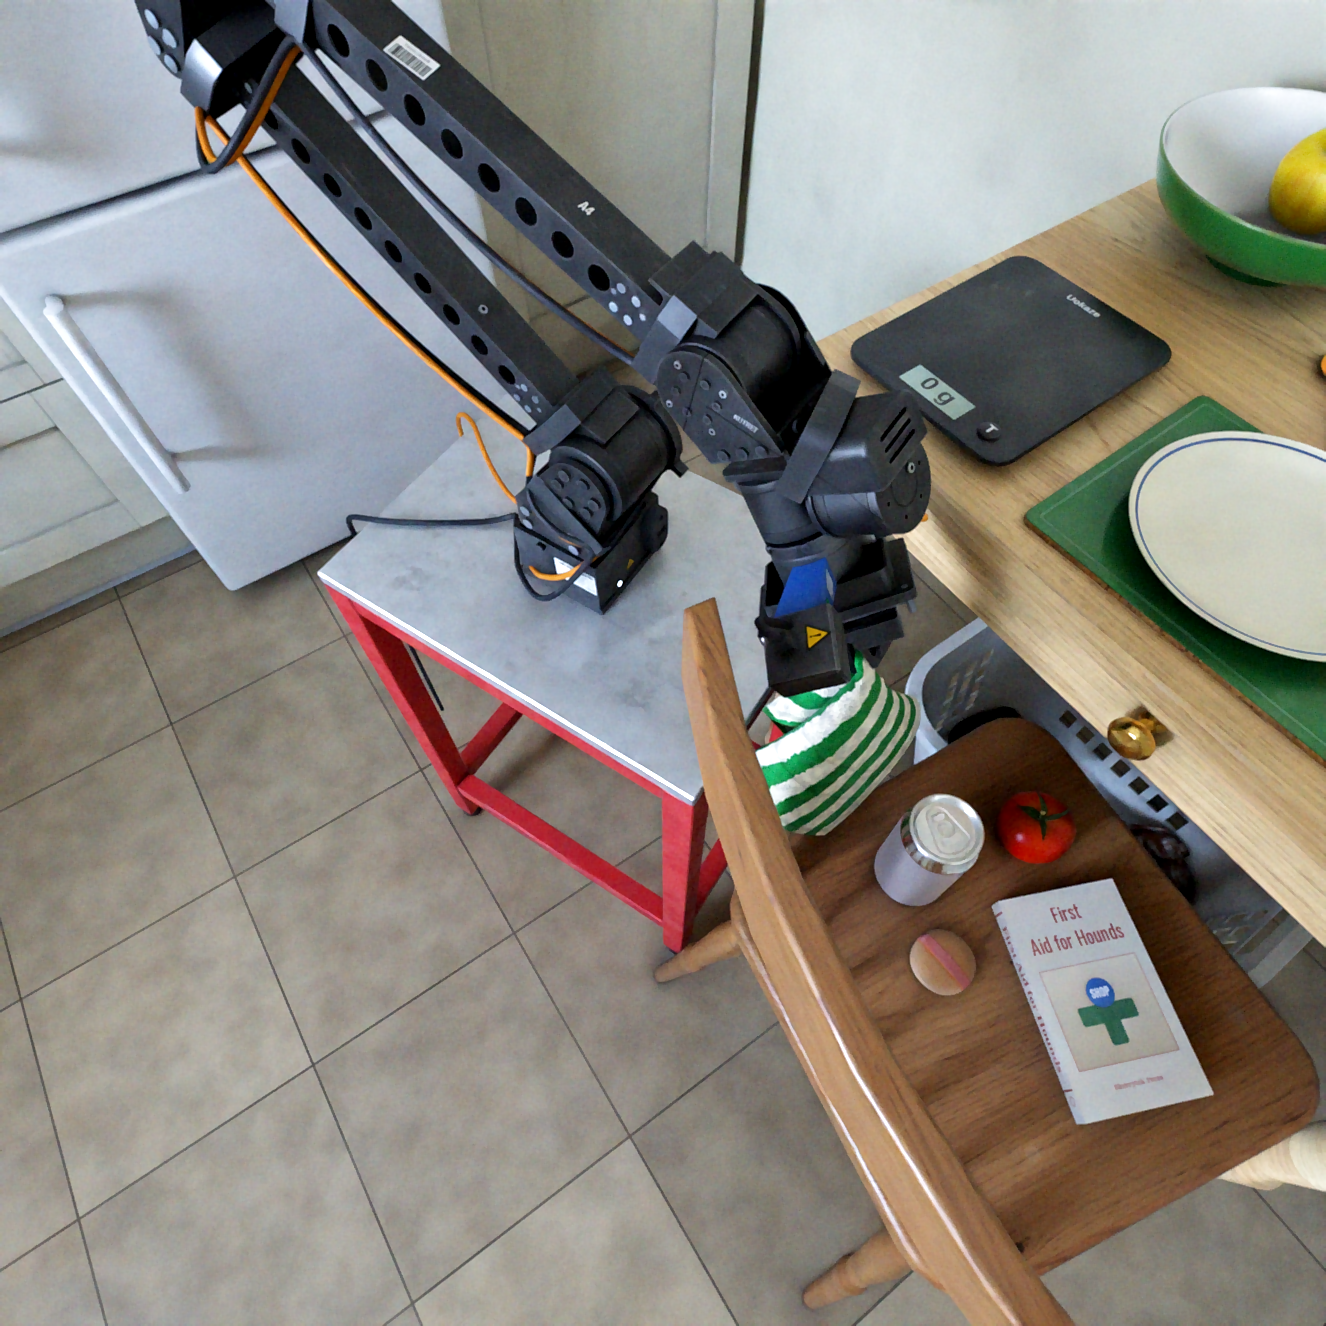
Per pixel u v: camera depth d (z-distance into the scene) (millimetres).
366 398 1316
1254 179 781
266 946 1184
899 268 1391
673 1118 1071
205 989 1155
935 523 699
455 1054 1111
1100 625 563
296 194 1043
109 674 1414
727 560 762
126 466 1293
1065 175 1076
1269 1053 699
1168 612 560
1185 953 741
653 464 612
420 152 1091
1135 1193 649
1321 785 503
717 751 377
